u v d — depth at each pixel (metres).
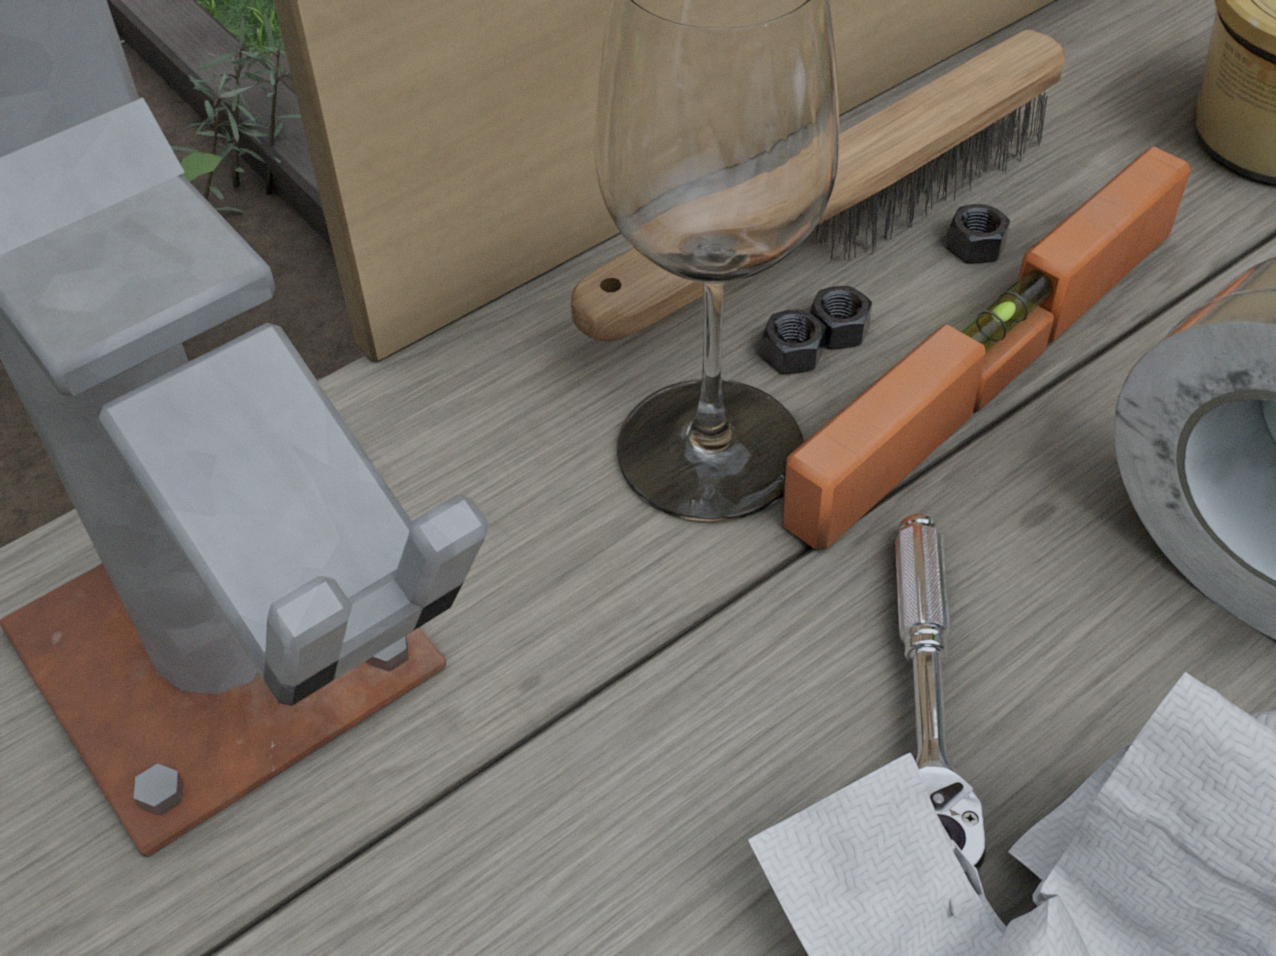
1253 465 0.541
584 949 0.469
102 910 0.482
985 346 0.605
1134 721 0.517
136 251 0.333
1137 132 0.727
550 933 0.473
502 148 0.607
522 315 0.655
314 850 0.493
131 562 0.469
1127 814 0.419
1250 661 0.531
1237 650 0.534
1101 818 0.426
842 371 0.628
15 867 0.492
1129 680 0.527
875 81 0.741
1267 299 0.473
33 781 0.513
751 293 0.661
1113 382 0.620
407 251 0.608
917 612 0.524
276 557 0.314
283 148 1.390
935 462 0.601
